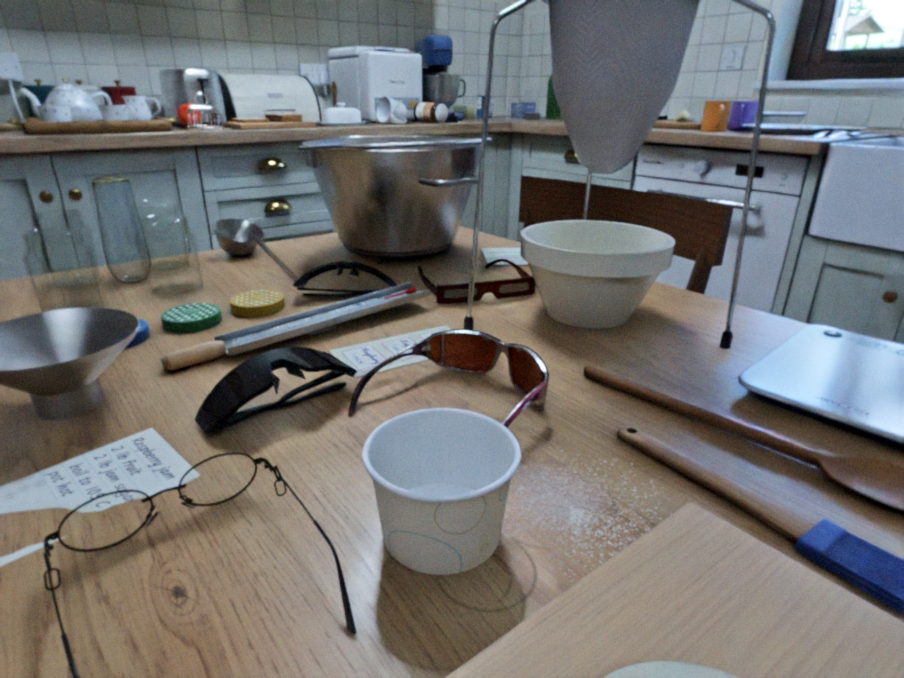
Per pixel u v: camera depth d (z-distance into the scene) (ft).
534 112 9.660
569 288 2.167
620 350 2.087
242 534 1.207
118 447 1.490
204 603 1.043
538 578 1.101
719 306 2.528
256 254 3.307
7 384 1.479
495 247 3.485
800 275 5.768
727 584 1.015
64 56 6.610
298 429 1.586
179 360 1.900
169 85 6.609
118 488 1.344
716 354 2.059
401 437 1.251
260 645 0.965
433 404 1.717
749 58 7.390
